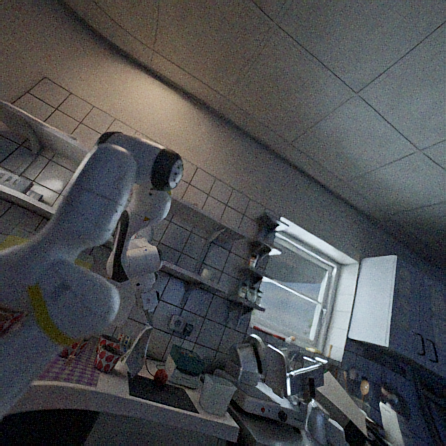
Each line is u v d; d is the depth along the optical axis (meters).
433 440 1.953
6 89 1.305
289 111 1.599
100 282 0.424
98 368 0.820
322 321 2.068
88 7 1.477
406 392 1.999
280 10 1.111
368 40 1.102
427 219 2.018
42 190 1.251
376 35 1.084
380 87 1.244
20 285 0.390
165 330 1.352
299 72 1.337
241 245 1.675
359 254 2.153
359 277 2.067
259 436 0.830
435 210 1.893
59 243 0.418
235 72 1.483
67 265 0.431
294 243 2.137
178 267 1.204
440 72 1.148
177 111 1.709
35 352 0.370
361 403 1.548
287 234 2.122
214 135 1.793
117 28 1.491
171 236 1.486
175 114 1.696
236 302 1.518
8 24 1.398
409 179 1.713
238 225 1.702
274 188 1.918
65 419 1.107
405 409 1.804
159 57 1.563
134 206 0.678
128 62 1.635
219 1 1.168
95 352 0.982
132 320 1.296
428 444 1.938
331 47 1.164
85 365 0.814
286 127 1.727
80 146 1.139
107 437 0.698
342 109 1.441
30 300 0.379
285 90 1.473
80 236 0.418
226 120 1.870
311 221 2.000
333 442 1.142
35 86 1.356
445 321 1.895
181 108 1.728
